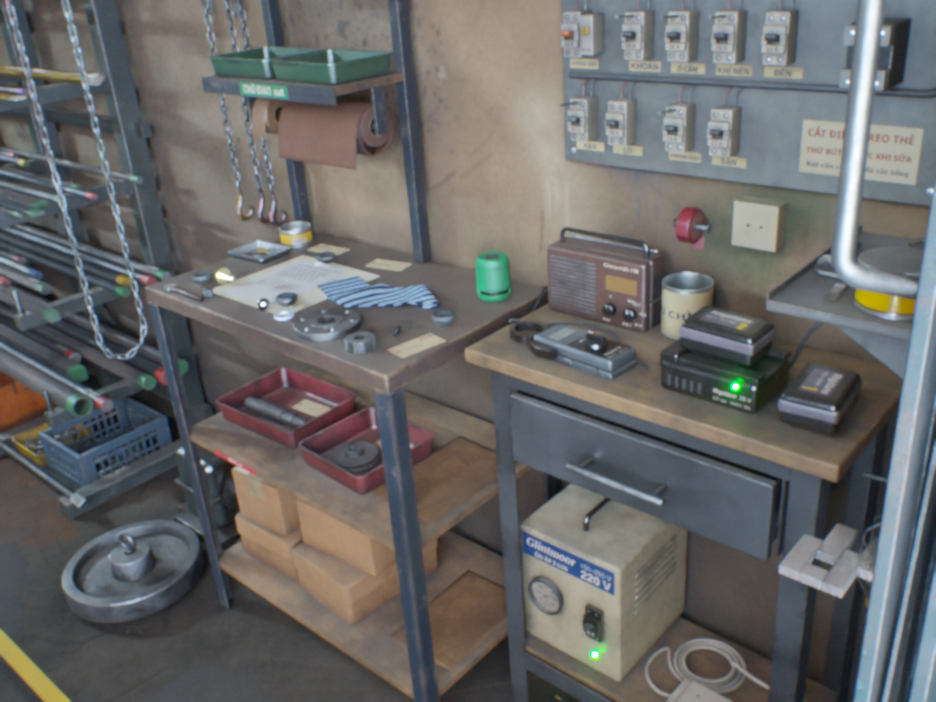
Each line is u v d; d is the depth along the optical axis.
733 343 1.206
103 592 2.201
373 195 1.967
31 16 2.734
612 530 1.593
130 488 2.708
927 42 1.119
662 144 1.420
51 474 2.821
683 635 1.716
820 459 1.104
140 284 2.588
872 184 1.226
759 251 1.397
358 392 2.109
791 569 0.500
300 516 1.964
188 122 2.360
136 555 2.246
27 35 2.714
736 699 1.568
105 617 2.135
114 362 2.679
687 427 1.219
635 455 1.318
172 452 2.796
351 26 1.821
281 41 1.934
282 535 2.032
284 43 1.941
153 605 2.156
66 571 2.246
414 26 1.707
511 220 1.722
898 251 0.902
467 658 1.797
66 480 2.782
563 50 1.480
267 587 2.038
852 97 0.423
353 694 1.913
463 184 1.772
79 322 2.994
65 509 2.584
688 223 1.378
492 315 1.588
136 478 2.716
